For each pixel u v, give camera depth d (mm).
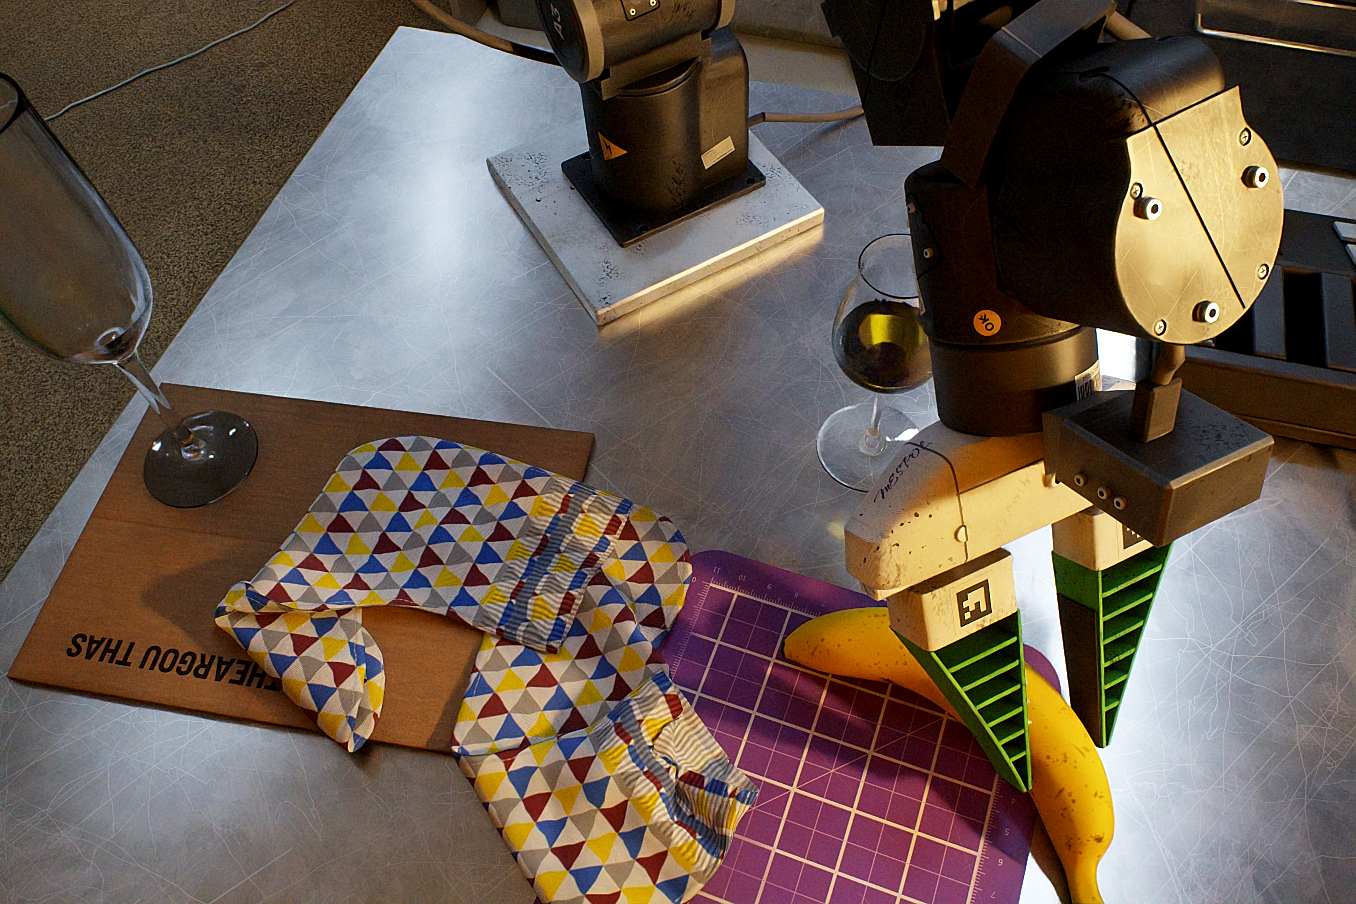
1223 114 266
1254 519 501
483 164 662
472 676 471
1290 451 520
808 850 427
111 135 2117
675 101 550
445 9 2285
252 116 2124
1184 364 498
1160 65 260
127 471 543
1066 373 339
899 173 639
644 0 502
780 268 602
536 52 542
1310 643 466
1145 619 408
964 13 292
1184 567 489
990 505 355
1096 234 268
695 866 417
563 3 496
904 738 450
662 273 589
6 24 2351
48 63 2261
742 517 516
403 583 494
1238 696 455
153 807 453
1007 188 299
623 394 560
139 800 455
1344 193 613
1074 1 285
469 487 524
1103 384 372
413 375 574
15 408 1748
